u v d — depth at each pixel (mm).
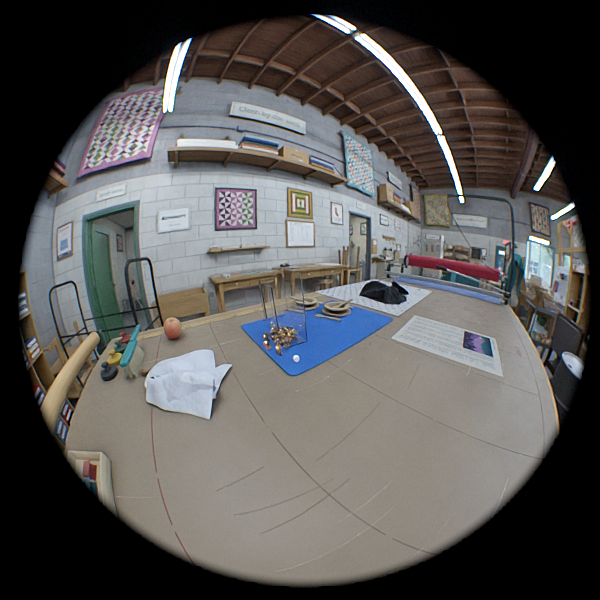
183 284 1988
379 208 4324
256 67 943
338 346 517
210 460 172
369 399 312
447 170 3839
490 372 278
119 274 3152
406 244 5920
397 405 283
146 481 83
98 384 218
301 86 1613
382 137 3112
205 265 2128
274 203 2518
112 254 2650
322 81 1455
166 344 502
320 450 211
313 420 273
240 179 2077
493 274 1037
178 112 1023
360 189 3534
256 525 81
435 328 583
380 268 4642
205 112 1283
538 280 2402
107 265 1577
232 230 2242
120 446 112
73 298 852
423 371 366
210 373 369
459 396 253
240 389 347
